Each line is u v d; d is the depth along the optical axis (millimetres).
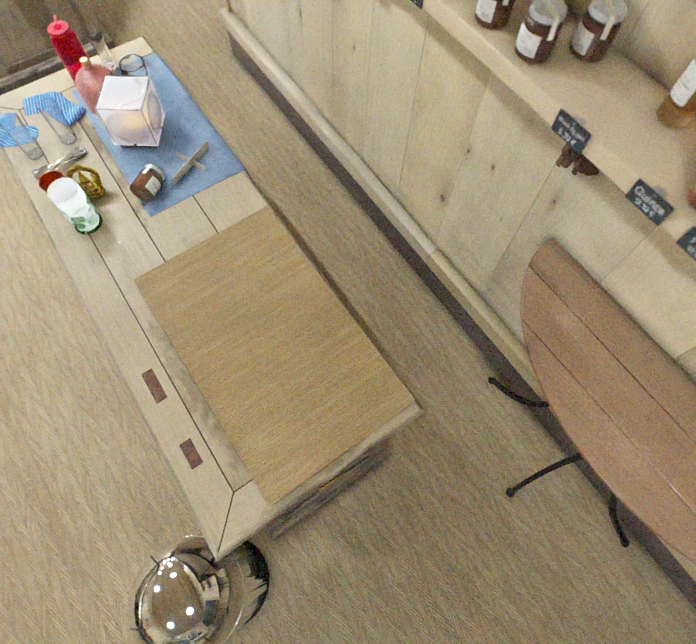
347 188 2640
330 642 1840
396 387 1398
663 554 1884
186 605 1252
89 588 1901
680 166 931
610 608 1894
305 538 1978
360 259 2489
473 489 2060
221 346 1443
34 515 2001
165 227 1608
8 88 2828
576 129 974
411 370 2261
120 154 1721
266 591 1889
